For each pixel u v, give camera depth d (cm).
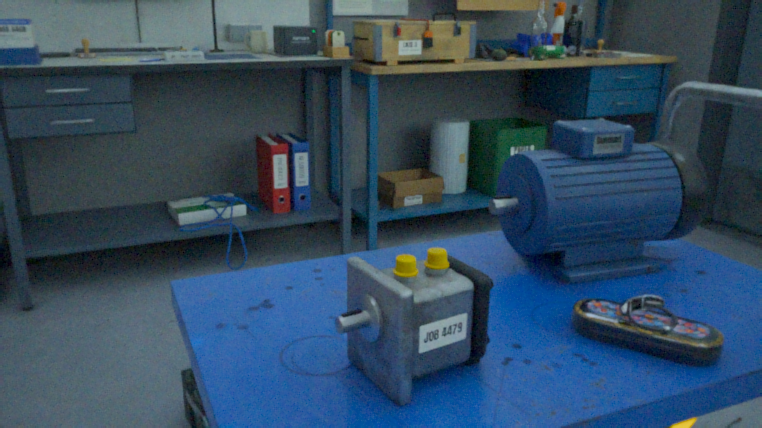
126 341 230.6
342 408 65.4
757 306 88.4
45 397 198.1
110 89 242.3
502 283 94.7
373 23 281.9
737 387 72.6
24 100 232.2
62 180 298.7
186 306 86.9
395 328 63.5
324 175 350.0
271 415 64.2
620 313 77.6
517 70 380.1
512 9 340.1
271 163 292.1
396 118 357.5
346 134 285.3
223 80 314.6
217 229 278.8
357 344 71.1
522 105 388.5
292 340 78.4
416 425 62.9
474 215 369.6
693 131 351.5
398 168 366.9
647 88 348.1
